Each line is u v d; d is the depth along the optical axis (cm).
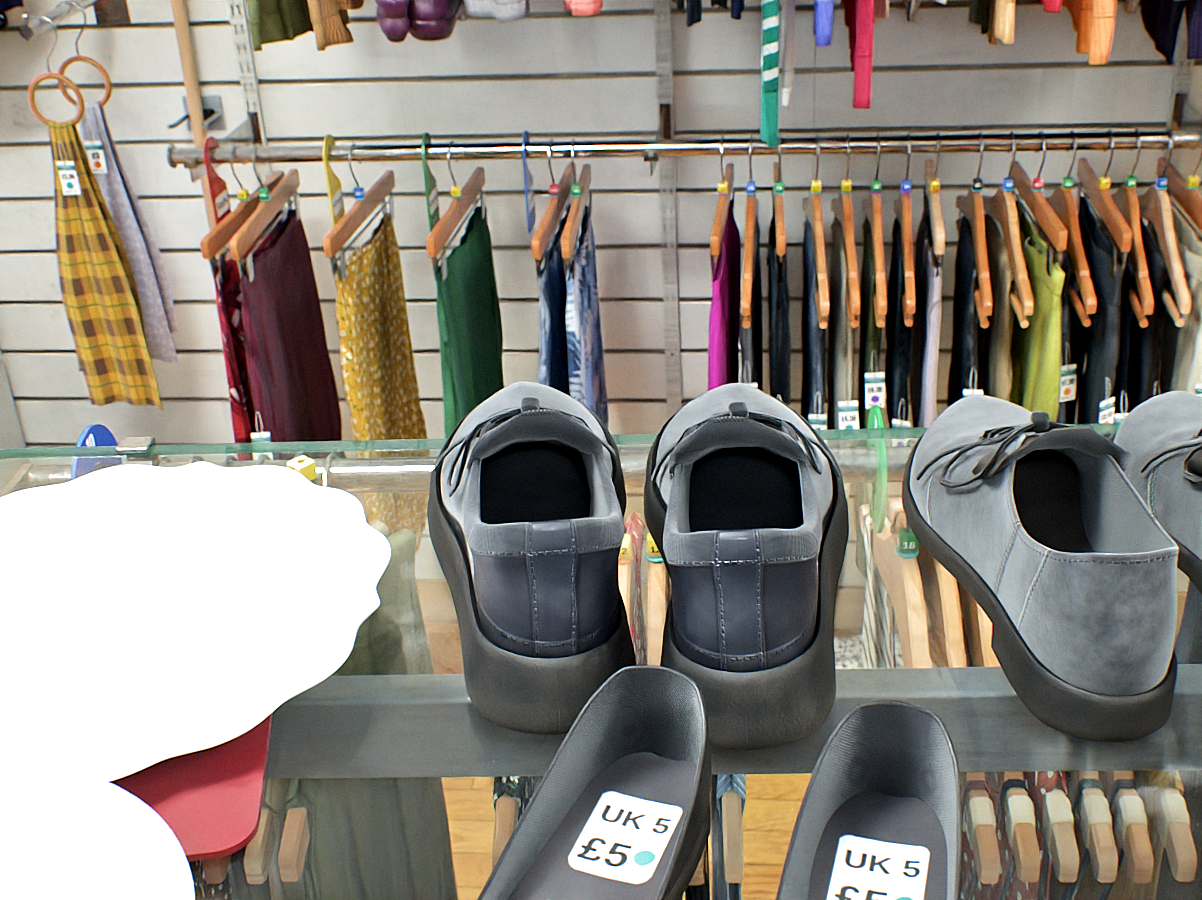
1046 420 69.6
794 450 66.2
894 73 237.3
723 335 210.8
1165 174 222.4
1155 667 60.1
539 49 241.3
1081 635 59.9
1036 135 209.4
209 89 250.2
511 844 53.3
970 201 217.3
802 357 262.6
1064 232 198.7
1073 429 66.4
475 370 234.7
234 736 61.2
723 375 214.2
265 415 224.1
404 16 187.0
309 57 245.8
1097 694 60.5
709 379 209.9
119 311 241.7
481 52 242.5
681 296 259.4
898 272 217.4
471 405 232.8
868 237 225.4
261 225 223.0
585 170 232.7
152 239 248.7
